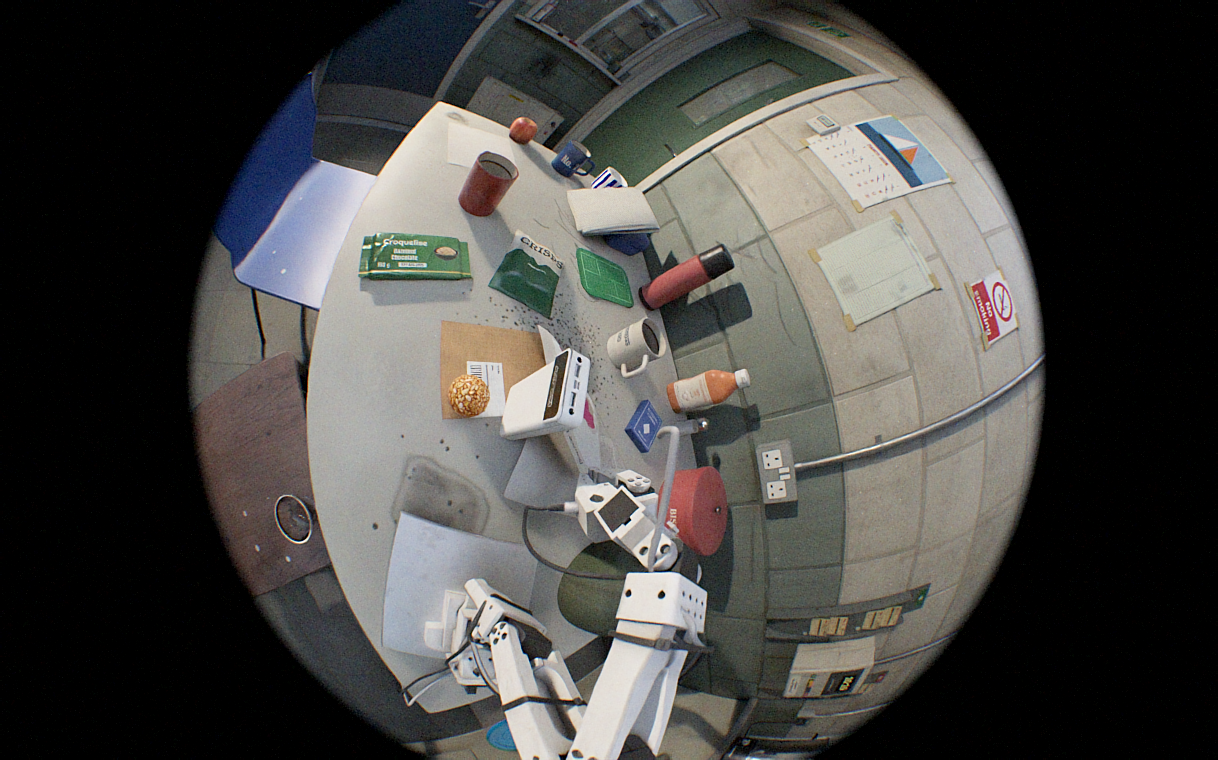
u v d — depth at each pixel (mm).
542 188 496
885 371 345
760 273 554
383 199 212
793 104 367
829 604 324
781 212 497
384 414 193
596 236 604
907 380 303
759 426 554
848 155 318
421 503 194
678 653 77
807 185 432
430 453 221
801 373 489
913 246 255
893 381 331
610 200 557
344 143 427
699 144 626
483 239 345
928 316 255
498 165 313
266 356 271
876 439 347
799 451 480
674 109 791
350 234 175
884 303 338
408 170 243
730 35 438
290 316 368
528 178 468
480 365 295
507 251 376
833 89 239
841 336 421
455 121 325
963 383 180
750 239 566
